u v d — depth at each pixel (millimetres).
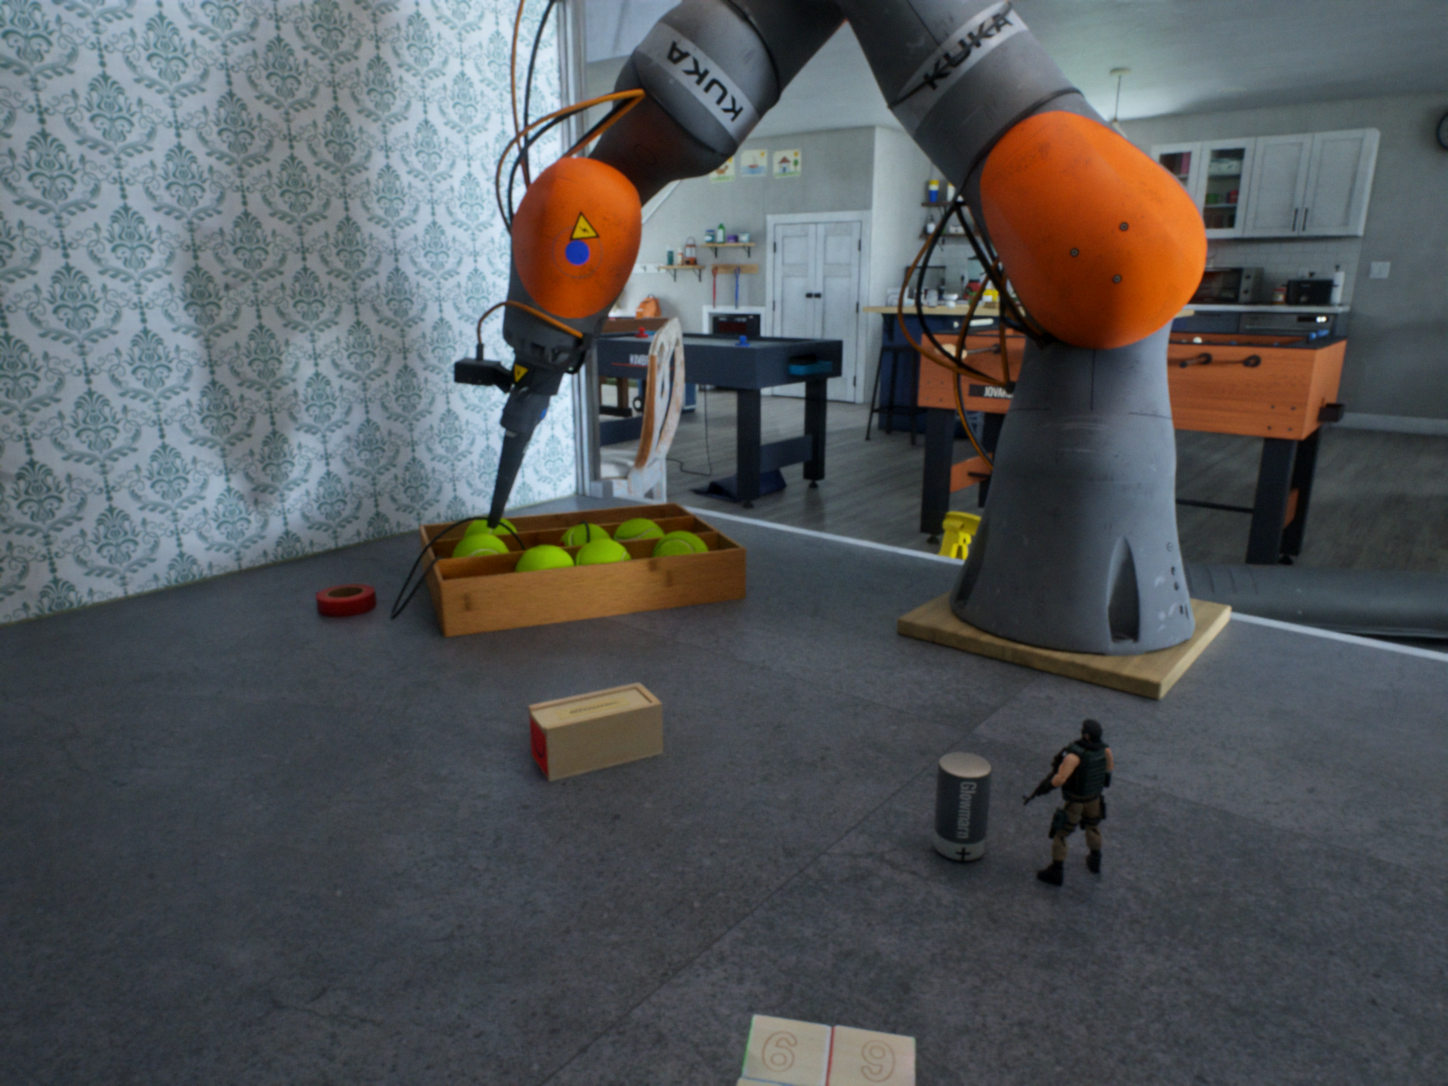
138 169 1039
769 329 9121
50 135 973
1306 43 5198
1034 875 593
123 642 972
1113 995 494
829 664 915
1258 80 6184
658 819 655
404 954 525
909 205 8696
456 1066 450
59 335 1008
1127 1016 480
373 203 1254
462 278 1379
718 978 506
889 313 6995
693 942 534
